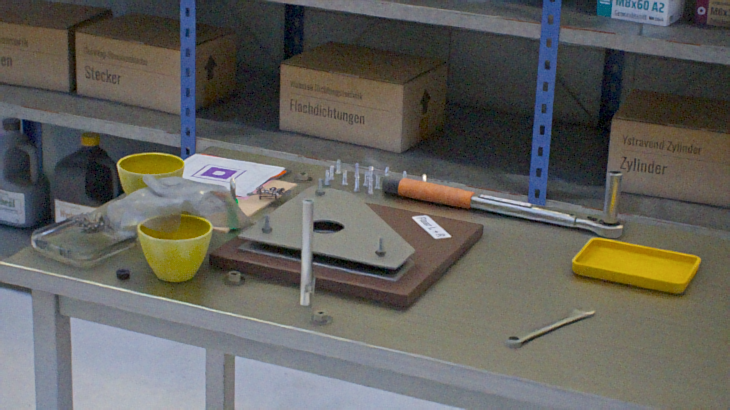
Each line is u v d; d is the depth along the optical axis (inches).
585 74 159.85
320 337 79.29
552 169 147.55
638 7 136.00
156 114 159.28
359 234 87.87
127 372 152.99
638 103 144.26
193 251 83.54
